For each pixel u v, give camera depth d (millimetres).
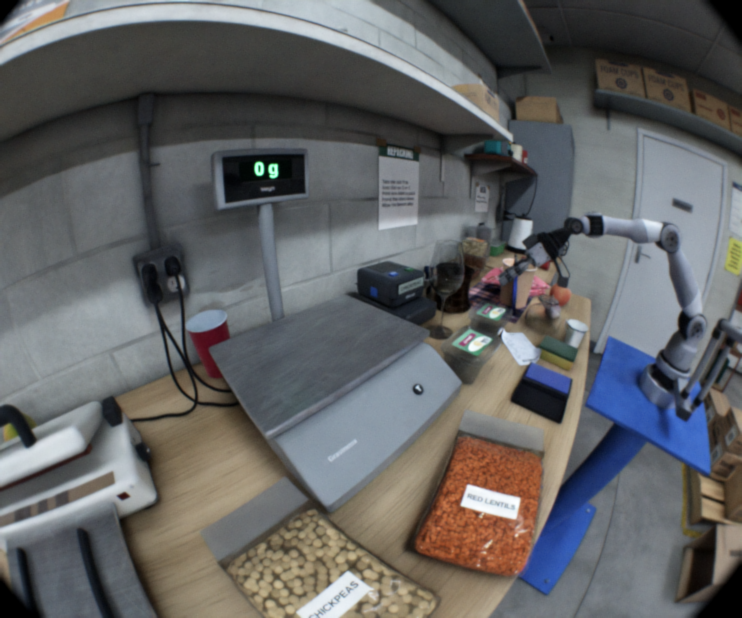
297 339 432
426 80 401
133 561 121
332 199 665
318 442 282
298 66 321
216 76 292
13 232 151
